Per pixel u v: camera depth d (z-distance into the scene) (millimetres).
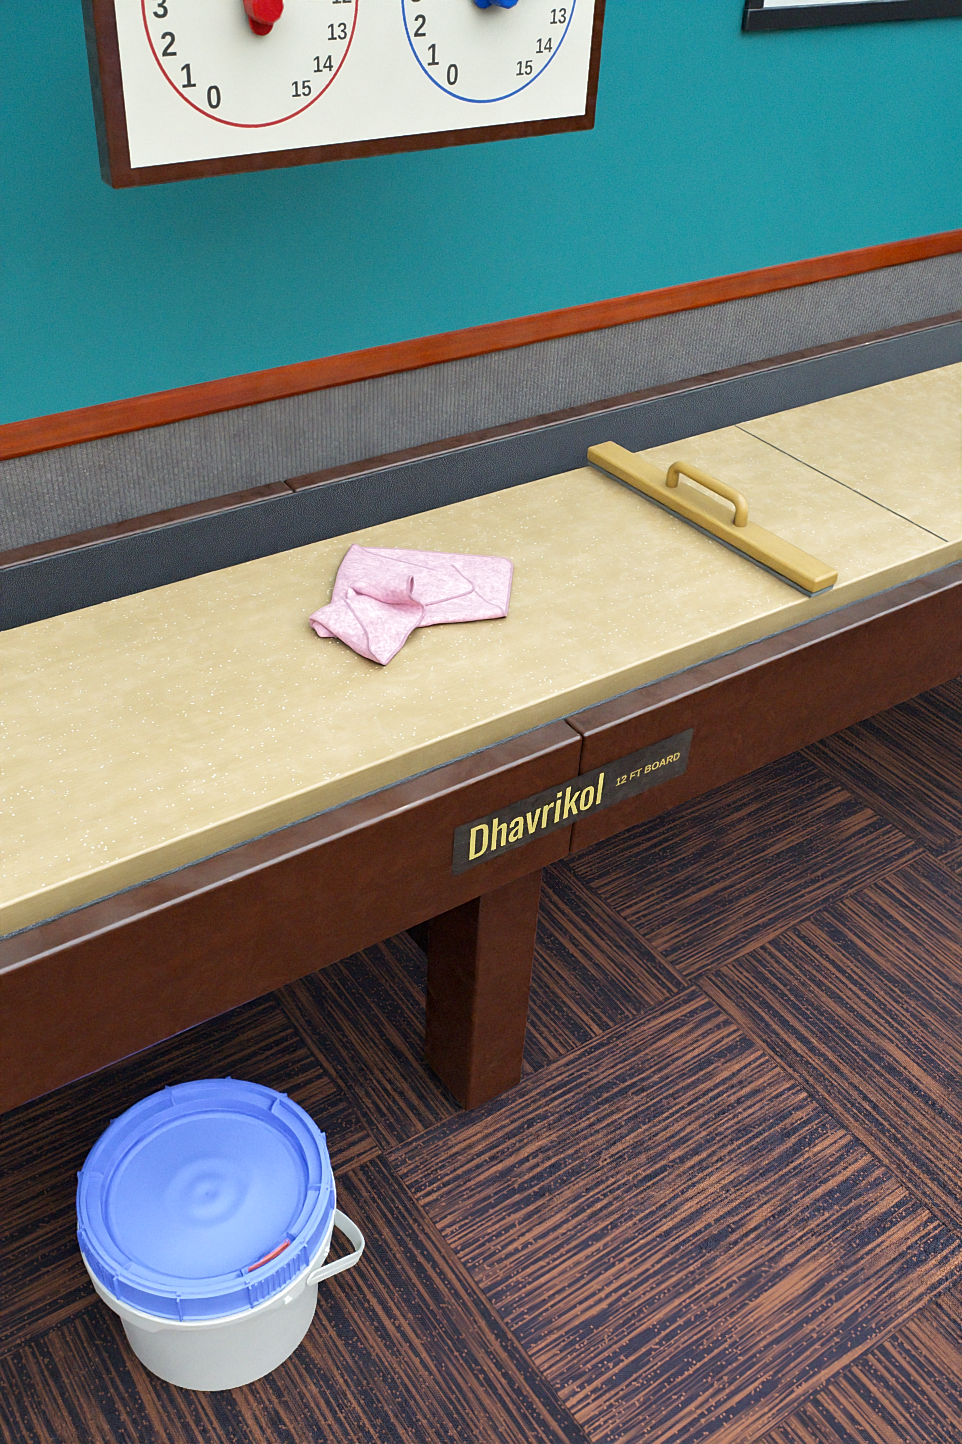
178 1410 1624
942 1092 2070
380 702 1540
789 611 1766
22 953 1154
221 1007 1329
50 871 1293
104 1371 1658
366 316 1922
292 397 1922
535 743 1428
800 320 2475
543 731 1446
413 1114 1990
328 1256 1799
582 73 1508
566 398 2236
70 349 1691
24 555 1687
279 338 1859
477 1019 1814
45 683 1538
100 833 1340
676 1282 1794
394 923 1422
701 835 2527
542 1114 2002
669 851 2486
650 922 2336
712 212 2205
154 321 1737
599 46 1503
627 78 1965
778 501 1996
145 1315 1495
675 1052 2108
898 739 2801
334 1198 1596
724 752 1628
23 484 1751
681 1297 1777
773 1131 1997
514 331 2087
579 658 1633
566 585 1770
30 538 1799
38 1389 1635
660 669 1666
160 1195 1595
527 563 1811
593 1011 2168
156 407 1797
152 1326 1502
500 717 1534
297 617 1675
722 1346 1724
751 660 1577
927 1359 1722
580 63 1500
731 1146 1972
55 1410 1616
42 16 1468
